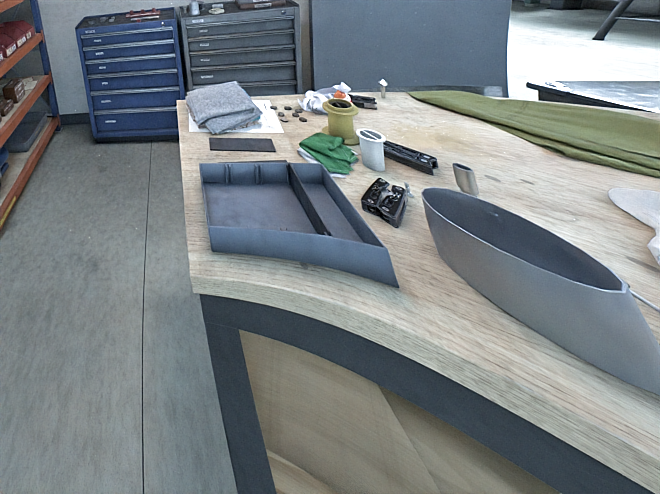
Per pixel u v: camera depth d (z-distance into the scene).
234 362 0.761
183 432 1.267
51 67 2.864
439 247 0.748
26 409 1.362
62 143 2.708
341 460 1.019
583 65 3.136
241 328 0.737
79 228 1.910
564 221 0.864
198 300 1.505
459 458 1.092
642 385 0.680
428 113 1.145
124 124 2.552
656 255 0.813
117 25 2.347
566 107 1.143
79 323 1.497
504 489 1.083
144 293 1.551
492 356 0.663
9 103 2.251
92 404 1.329
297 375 1.092
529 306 0.688
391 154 0.963
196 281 0.719
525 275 0.675
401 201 0.823
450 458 1.089
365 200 0.821
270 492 0.788
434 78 2.352
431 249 0.768
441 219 0.715
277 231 0.721
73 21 2.737
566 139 1.048
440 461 1.082
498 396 0.657
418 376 0.688
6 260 1.807
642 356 0.673
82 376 1.378
